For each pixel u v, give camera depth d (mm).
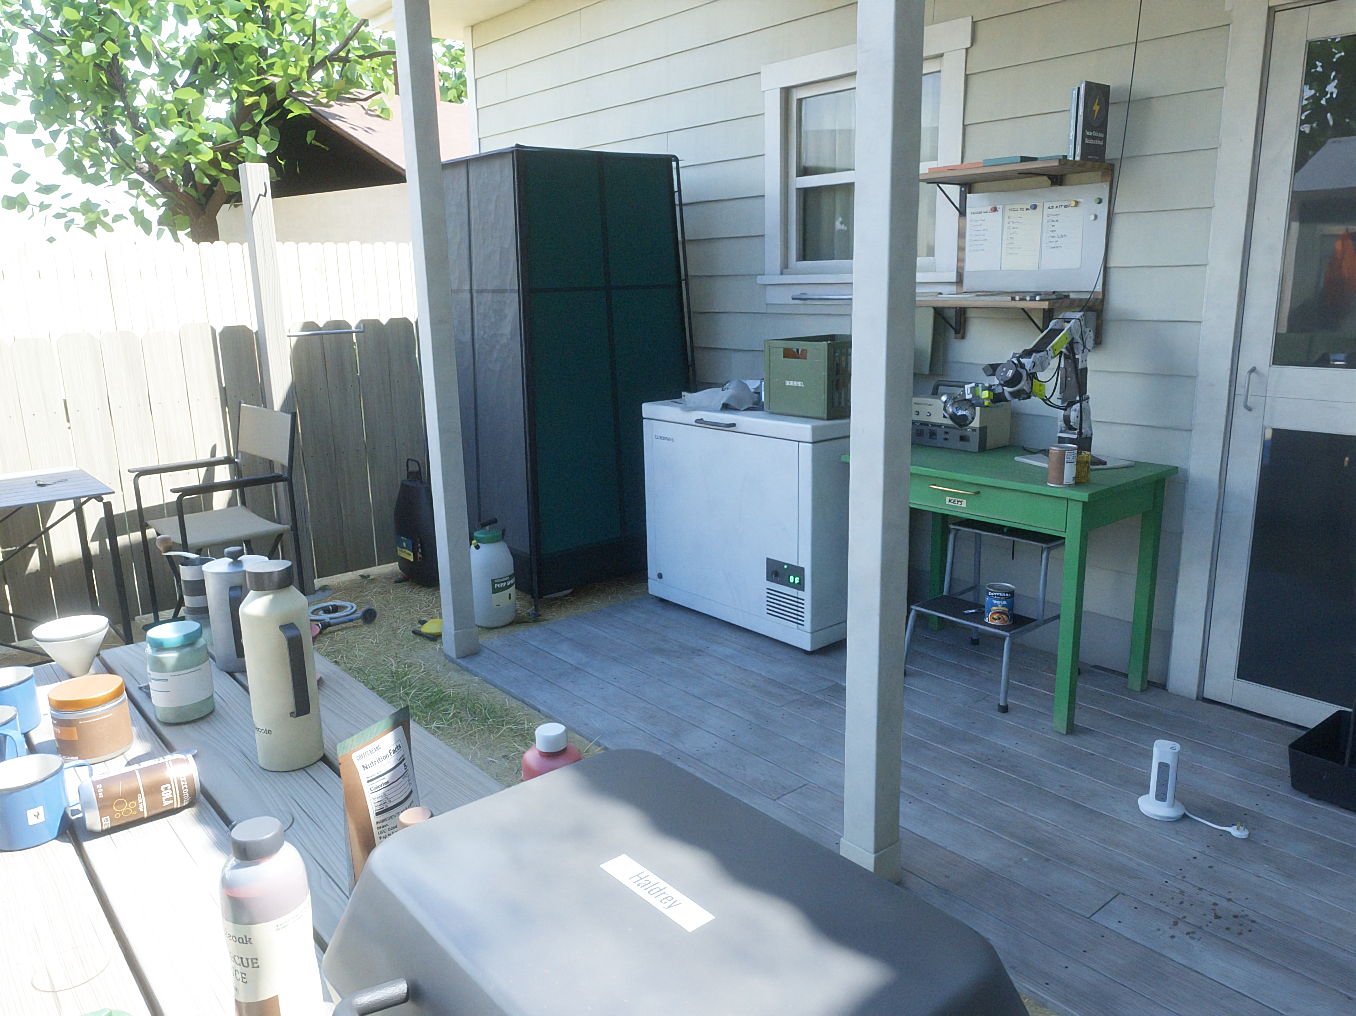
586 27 5031
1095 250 3211
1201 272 3000
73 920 1020
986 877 2295
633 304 4316
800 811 2593
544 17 5281
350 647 3833
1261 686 3059
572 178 4045
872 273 1949
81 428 3930
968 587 3856
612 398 4306
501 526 4334
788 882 630
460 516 3609
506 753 2964
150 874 1097
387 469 4775
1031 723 3060
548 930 590
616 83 4929
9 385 3754
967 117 3496
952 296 3310
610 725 3115
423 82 3261
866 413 2019
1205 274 2992
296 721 1310
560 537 4220
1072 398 3110
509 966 560
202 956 961
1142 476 2969
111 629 4088
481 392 4322
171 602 4249
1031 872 2309
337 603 4331
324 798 1249
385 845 683
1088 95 3007
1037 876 2294
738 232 4447
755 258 4399
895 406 2001
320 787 1277
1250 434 2959
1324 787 2550
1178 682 3233
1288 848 2380
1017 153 3378
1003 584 3238
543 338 4049
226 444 4287
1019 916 2154
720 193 4494
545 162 3957
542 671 3554
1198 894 2215
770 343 3622
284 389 4262
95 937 992
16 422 3788
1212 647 3148
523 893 626
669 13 4550
